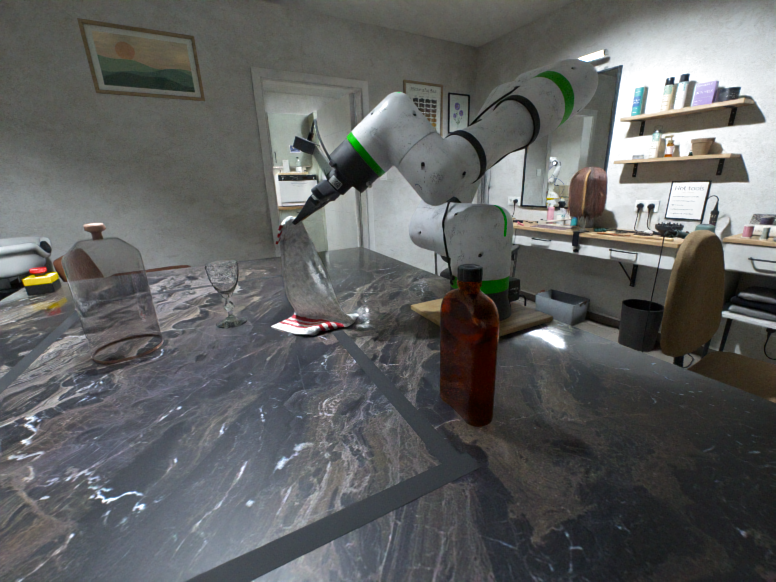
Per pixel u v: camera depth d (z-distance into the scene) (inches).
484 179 145.80
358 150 25.77
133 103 90.27
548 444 16.78
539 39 115.93
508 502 13.84
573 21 105.59
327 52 110.99
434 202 26.03
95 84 85.19
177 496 14.57
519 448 16.59
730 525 12.67
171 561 12.03
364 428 18.26
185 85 94.54
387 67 122.11
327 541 12.53
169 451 17.07
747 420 17.98
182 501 14.33
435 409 19.60
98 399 21.50
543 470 15.30
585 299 115.64
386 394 21.11
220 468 15.95
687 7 82.70
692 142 82.68
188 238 104.05
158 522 13.45
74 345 29.15
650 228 97.50
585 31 103.16
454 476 15.12
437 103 135.36
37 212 86.14
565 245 105.13
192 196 101.94
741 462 15.40
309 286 30.37
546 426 18.00
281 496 14.42
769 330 78.99
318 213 201.83
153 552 12.35
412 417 18.98
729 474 14.81
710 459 15.61
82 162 88.08
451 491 14.41
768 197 76.65
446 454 16.35
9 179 82.33
